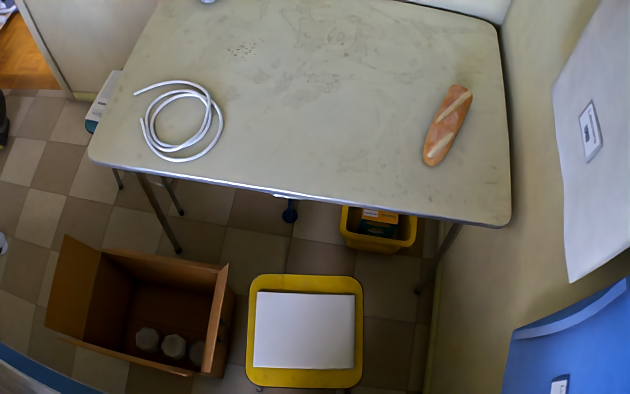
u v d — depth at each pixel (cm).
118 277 144.7
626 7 40.1
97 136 99.8
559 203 75.4
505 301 94.5
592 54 51.6
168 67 108.3
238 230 170.8
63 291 115.0
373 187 95.4
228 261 165.7
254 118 102.0
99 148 98.4
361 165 97.5
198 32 113.4
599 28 49.0
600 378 39.3
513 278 92.5
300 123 101.6
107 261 135.2
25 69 206.9
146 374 147.2
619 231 44.1
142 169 96.5
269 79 106.7
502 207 94.1
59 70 174.5
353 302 114.2
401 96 105.4
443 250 123.8
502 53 118.5
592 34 51.7
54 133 188.3
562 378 48.8
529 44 96.7
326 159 97.9
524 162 96.1
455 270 141.5
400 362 151.5
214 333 109.5
